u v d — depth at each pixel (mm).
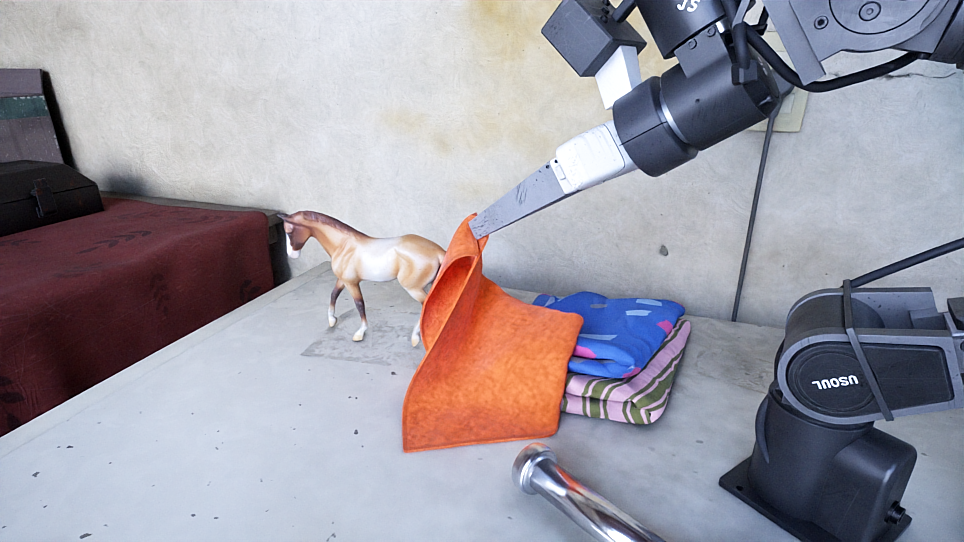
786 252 728
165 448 445
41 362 625
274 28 882
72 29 1038
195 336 622
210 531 367
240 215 939
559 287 867
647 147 348
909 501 391
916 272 683
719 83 312
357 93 871
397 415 485
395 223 935
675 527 370
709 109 321
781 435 363
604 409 477
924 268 678
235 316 671
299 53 882
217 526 371
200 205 1037
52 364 636
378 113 871
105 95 1070
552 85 759
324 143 928
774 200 711
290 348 599
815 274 725
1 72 1112
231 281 887
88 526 371
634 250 802
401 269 561
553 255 851
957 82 602
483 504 389
